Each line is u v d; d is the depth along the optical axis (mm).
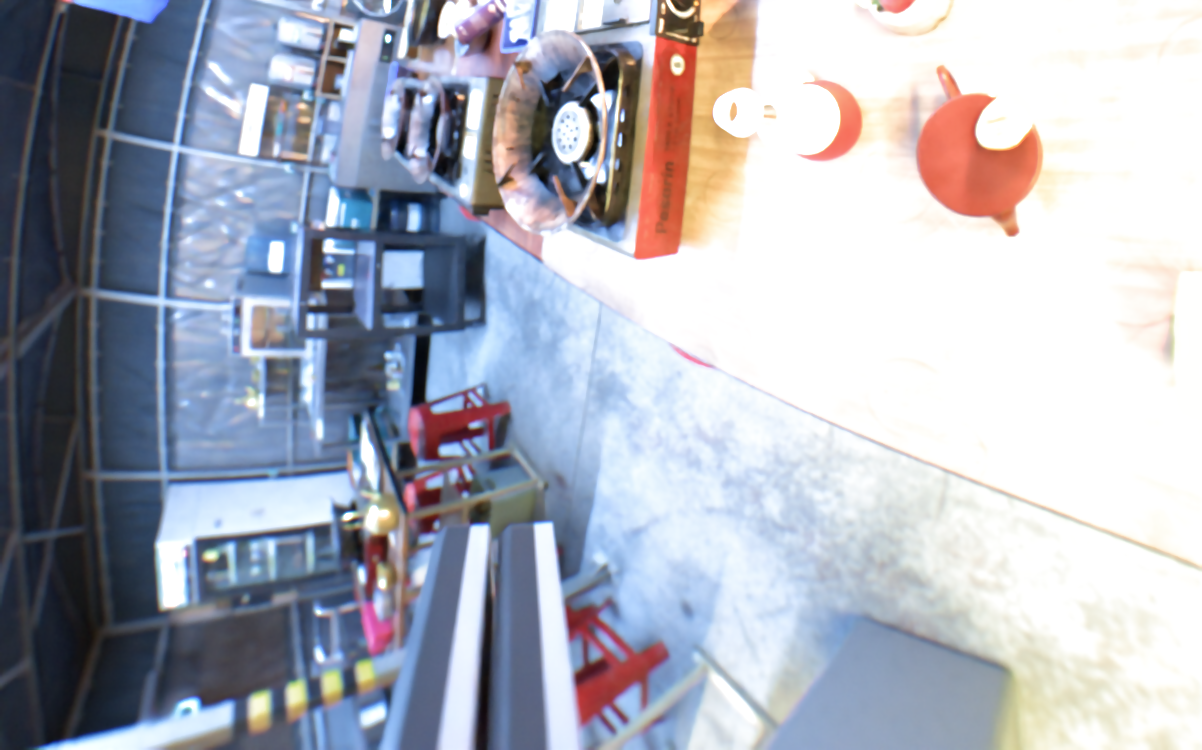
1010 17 279
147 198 2292
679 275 486
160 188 2369
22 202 1290
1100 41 217
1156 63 182
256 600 1667
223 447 2096
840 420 281
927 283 275
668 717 586
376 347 3004
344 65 3215
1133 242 166
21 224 1268
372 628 827
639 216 458
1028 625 280
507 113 669
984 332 225
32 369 1312
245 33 2902
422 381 2774
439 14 1507
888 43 366
